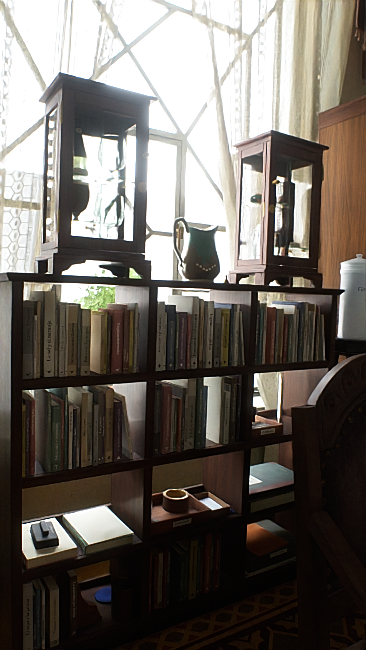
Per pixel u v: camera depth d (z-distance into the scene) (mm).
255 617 1592
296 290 1689
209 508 1599
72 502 1849
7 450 1252
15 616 1251
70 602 1361
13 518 1233
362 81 2559
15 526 1237
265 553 1738
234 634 1505
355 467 860
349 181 2211
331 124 2291
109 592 1585
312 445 823
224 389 1629
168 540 1495
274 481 1793
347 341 1882
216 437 1614
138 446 1465
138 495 1467
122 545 1422
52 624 1323
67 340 1296
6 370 1253
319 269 2373
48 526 1419
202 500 1744
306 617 810
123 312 1381
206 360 1542
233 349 1601
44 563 1302
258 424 1780
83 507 1874
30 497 1760
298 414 830
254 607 1646
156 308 1417
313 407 833
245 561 1722
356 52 2520
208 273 1580
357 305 1895
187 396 1518
